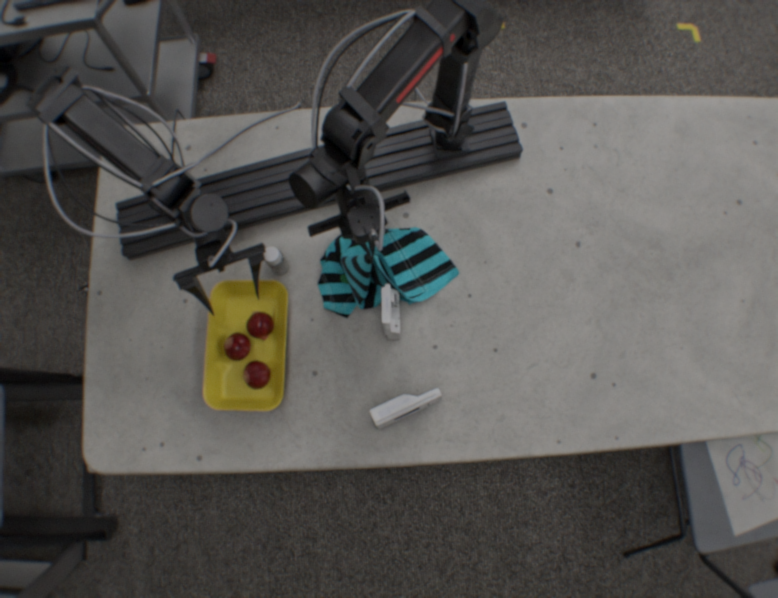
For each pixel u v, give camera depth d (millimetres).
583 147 1259
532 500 1807
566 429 1131
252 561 1776
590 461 1830
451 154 1210
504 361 1161
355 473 1833
